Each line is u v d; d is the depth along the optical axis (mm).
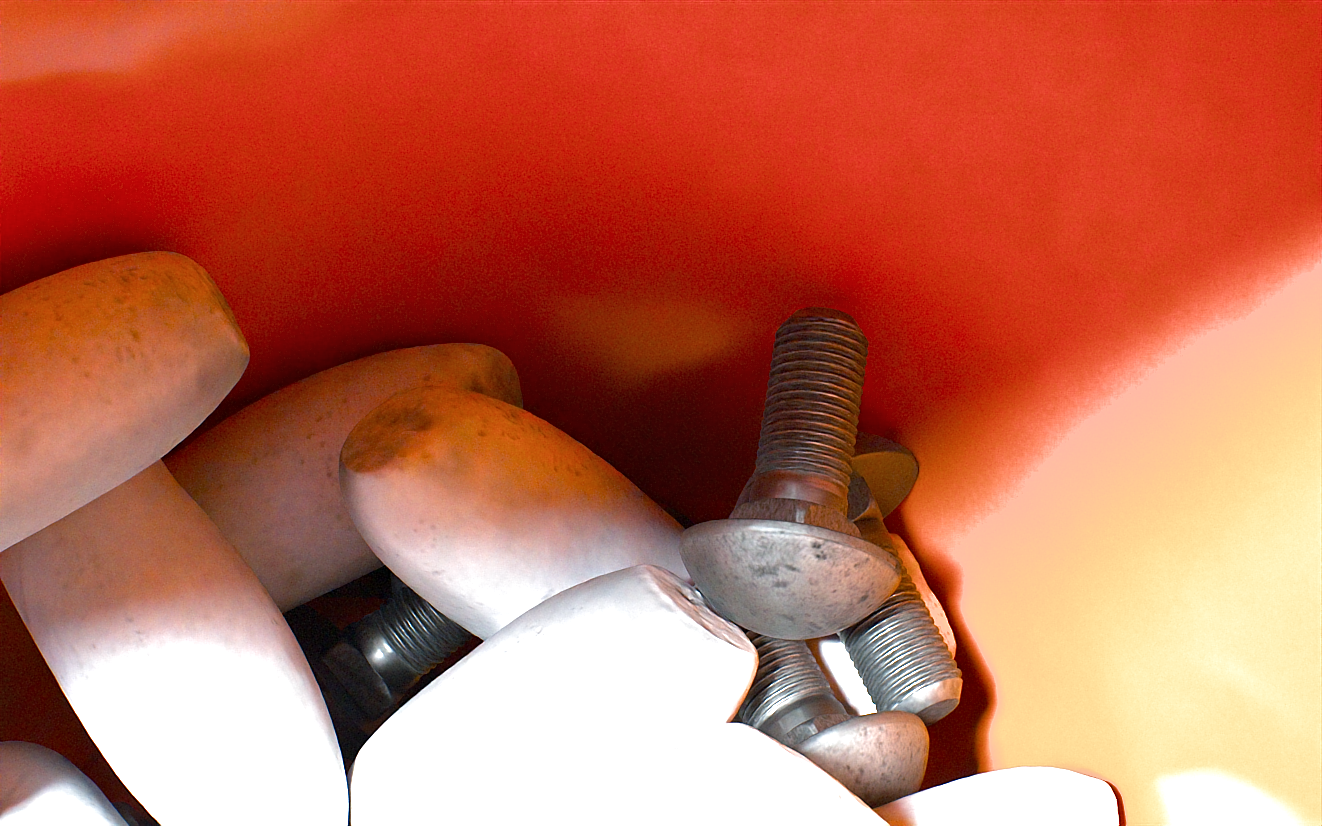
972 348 324
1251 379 262
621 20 315
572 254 362
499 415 337
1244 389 264
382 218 357
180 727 327
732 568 314
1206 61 248
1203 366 272
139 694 328
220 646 331
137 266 327
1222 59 246
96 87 317
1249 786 270
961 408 335
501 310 377
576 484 341
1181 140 259
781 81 312
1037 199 291
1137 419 293
